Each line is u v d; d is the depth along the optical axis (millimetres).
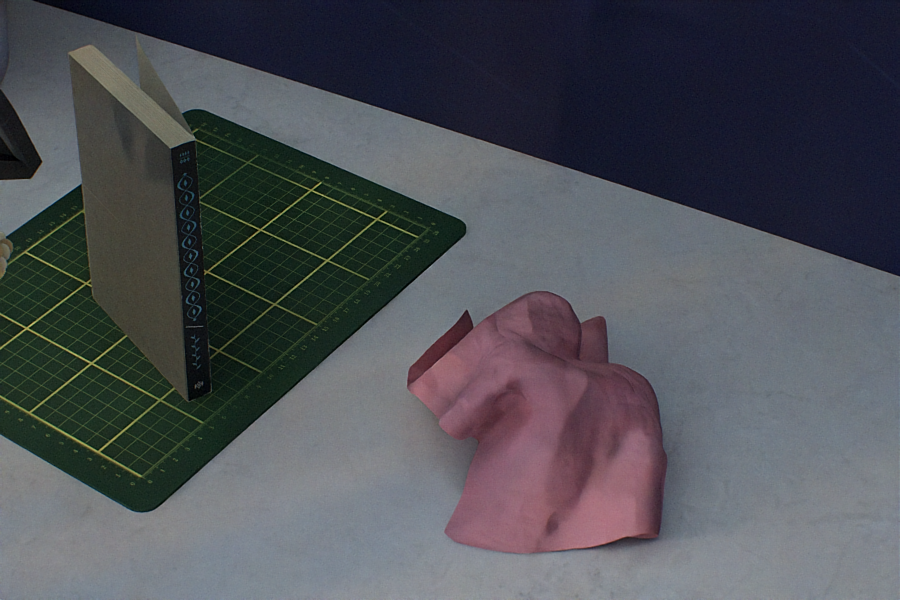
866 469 955
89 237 1010
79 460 939
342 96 1215
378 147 1170
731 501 934
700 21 1050
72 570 883
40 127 1178
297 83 1226
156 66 1238
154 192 908
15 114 821
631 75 1095
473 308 1048
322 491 932
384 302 1046
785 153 1074
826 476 950
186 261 919
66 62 1240
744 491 940
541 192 1138
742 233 1112
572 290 1064
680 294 1064
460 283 1066
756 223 1113
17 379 986
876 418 986
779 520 924
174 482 930
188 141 876
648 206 1130
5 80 1221
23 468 937
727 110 1077
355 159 1159
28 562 886
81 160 978
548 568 895
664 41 1070
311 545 902
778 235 1110
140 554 894
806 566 900
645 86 1095
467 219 1114
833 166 1063
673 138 1107
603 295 1061
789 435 974
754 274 1081
